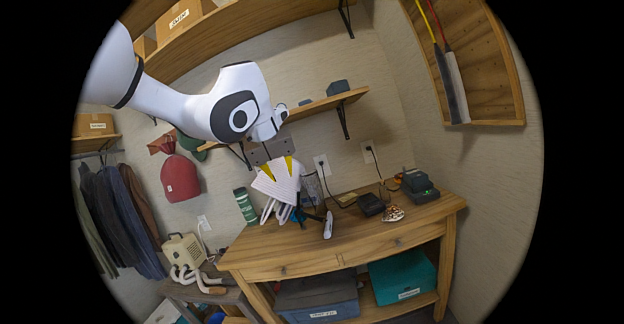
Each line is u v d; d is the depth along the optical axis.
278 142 0.416
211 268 0.860
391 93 0.779
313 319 0.642
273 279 0.561
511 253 0.272
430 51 0.418
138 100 0.186
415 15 0.396
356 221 0.579
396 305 0.621
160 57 0.582
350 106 0.807
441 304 0.551
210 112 0.233
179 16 0.522
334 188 0.887
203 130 0.252
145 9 0.611
